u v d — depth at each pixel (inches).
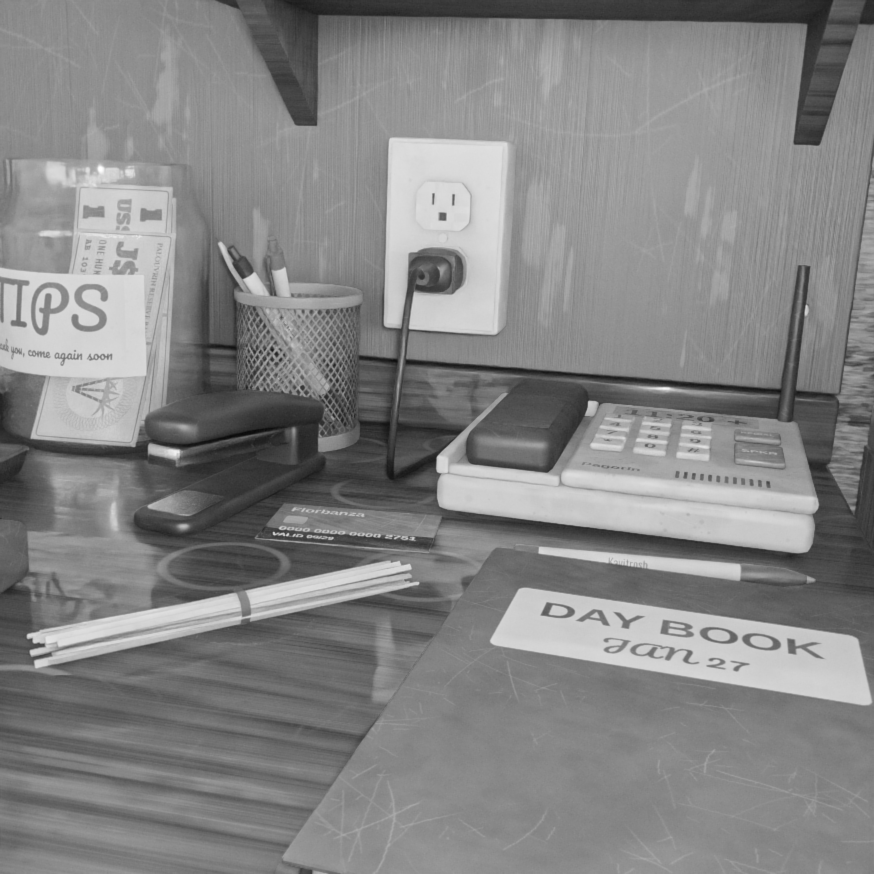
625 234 26.99
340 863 10.11
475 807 11.08
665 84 25.95
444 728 12.59
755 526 20.40
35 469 24.14
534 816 10.97
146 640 15.61
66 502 22.01
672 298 27.13
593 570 17.71
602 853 10.42
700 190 26.37
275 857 11.21
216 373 30.15
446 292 25.33
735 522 20.48
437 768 11.75
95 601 17.30
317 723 13.88
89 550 19.46
